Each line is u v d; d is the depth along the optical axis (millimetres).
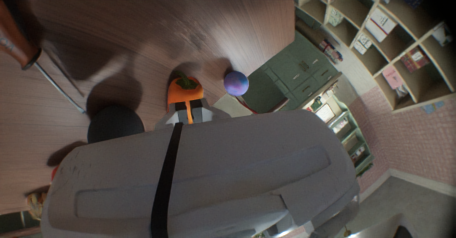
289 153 68
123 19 69
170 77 154
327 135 76
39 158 108
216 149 73
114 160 70
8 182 77
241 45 157
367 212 915
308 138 75
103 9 53
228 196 58
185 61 143
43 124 86
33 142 87
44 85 63
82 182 59
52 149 118
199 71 169
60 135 114
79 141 145
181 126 85
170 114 113
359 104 1288
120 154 73
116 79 114
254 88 556
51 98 77
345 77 1329
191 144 76
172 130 85
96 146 78
